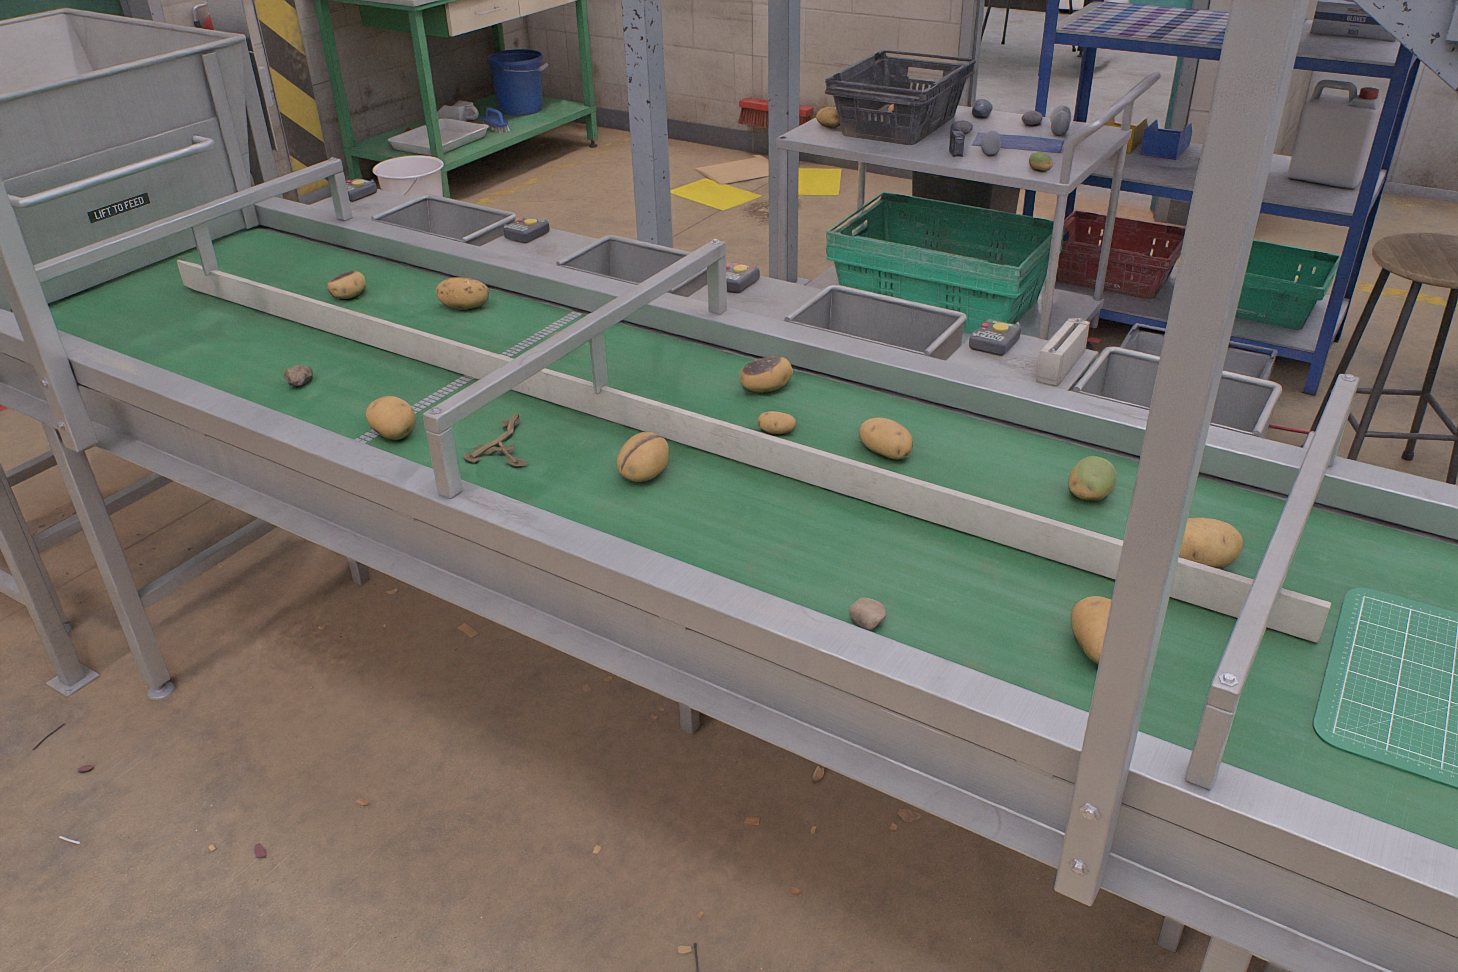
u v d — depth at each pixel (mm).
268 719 2456
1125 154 3344
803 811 2214
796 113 3942
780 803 2232
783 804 2229
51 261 1956
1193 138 4504
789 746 1409
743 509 1600
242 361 2016
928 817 2196
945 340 1913
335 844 2177
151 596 2430
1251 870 1172
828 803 2229
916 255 3343
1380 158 3113
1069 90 6394
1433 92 4690
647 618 1511
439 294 2150
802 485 1646
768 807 2224
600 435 1776
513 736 2399
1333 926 1150
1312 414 3410
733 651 1448
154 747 2397
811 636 1298
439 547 1697
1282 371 3635
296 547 2976
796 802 2233
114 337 2110
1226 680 1040
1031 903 2032
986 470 1668
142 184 2317
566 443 1759
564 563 1457
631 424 1783
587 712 2452
